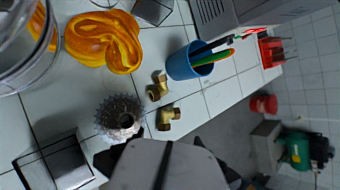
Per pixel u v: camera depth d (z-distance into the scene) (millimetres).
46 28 142
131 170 108
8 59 106
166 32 380
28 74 154
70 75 259
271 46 634
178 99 385
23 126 217
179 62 309
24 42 111
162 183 87
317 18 1431
